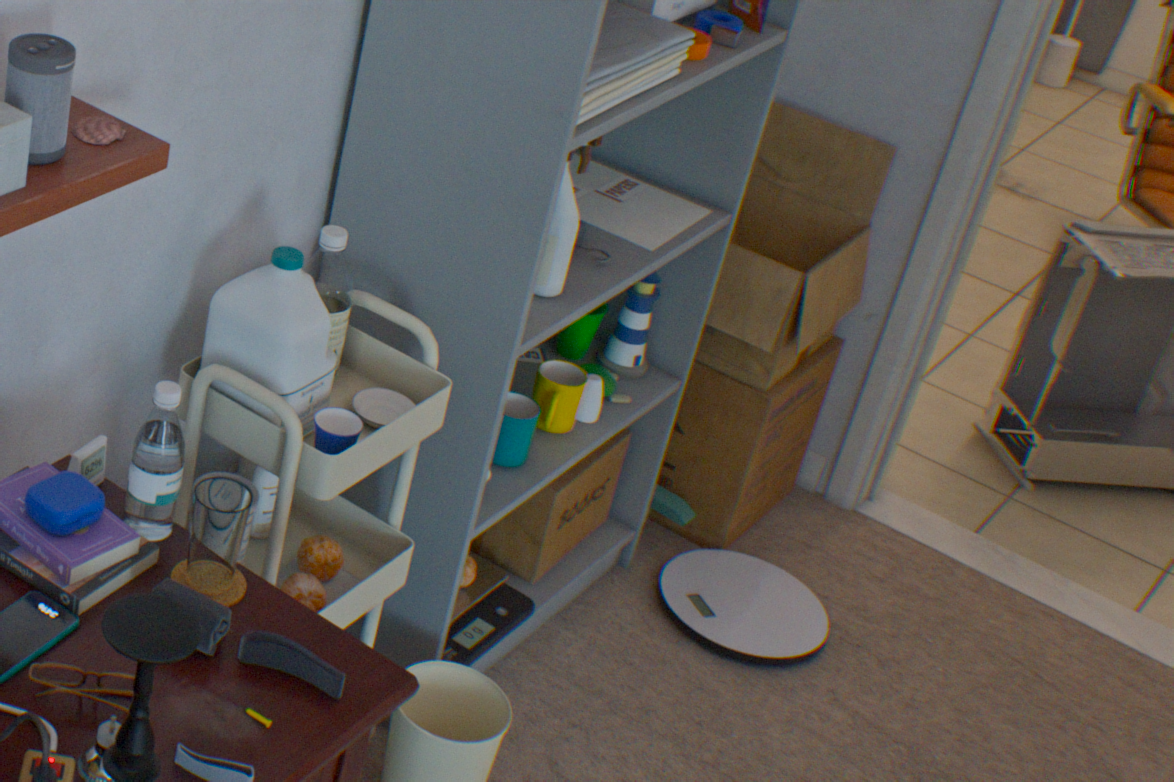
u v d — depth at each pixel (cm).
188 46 246.8
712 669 332.8
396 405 271.1
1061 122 567.0
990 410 405.4
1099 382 400.6
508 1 255.9
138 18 236.4
